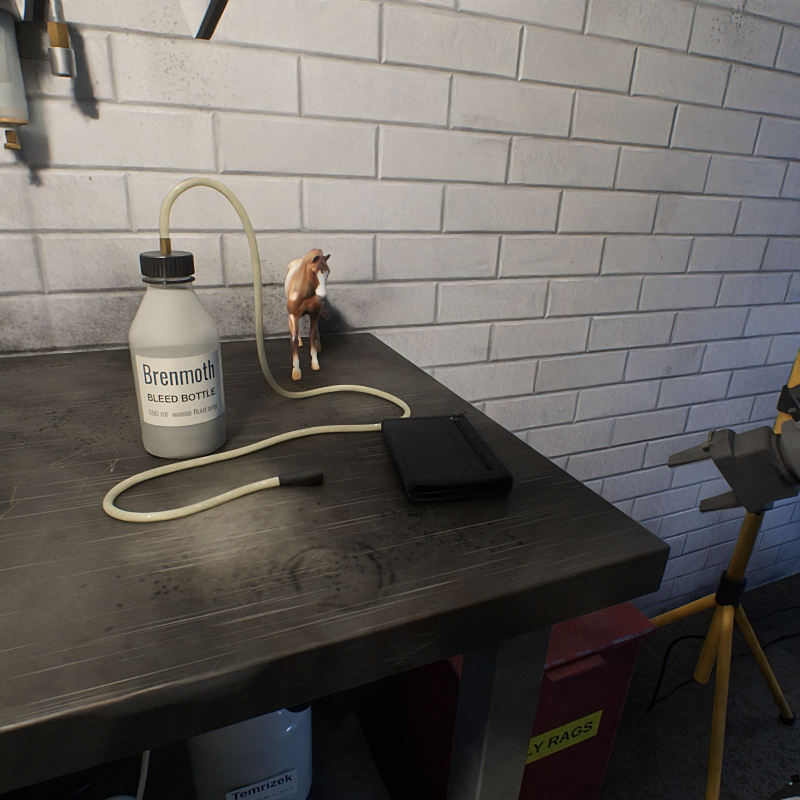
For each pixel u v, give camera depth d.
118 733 0.265
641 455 1.284
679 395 1.261
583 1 0.846
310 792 0.908
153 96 0.681
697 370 1.254
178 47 0.673
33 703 0.254
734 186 1.100
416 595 0.332
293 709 0.779
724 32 0.963
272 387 0.647
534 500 0.438
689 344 1.213
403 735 1.046
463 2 0.780
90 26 0.633
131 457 0.476
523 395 1.082
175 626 0.302
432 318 0.944
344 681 0.311
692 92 0.982
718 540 1.546
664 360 1.200
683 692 1.360
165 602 0.318
